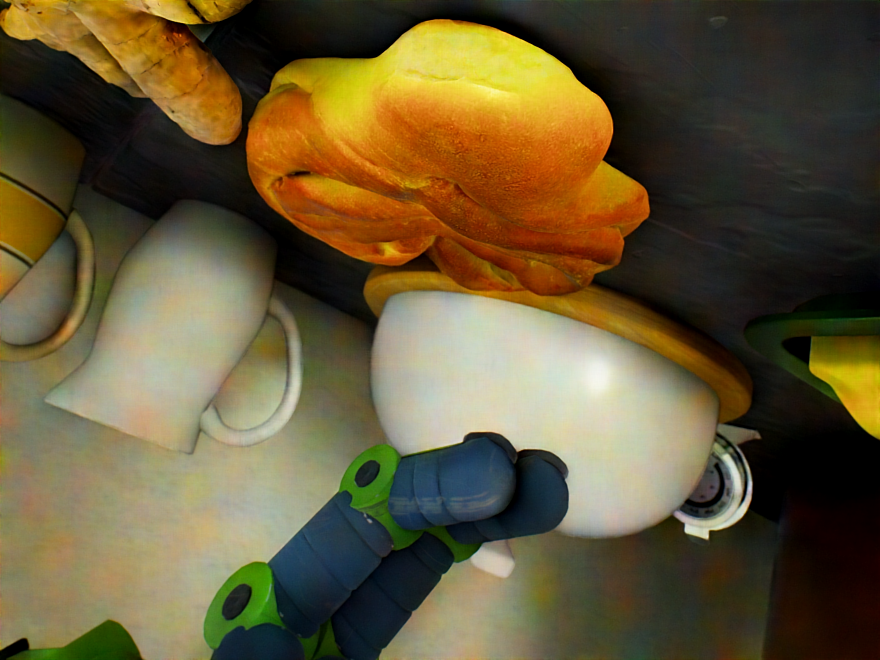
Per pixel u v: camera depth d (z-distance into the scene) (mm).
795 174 233
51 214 414
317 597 134
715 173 247
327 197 254
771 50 188
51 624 464
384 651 573
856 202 235
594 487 365
